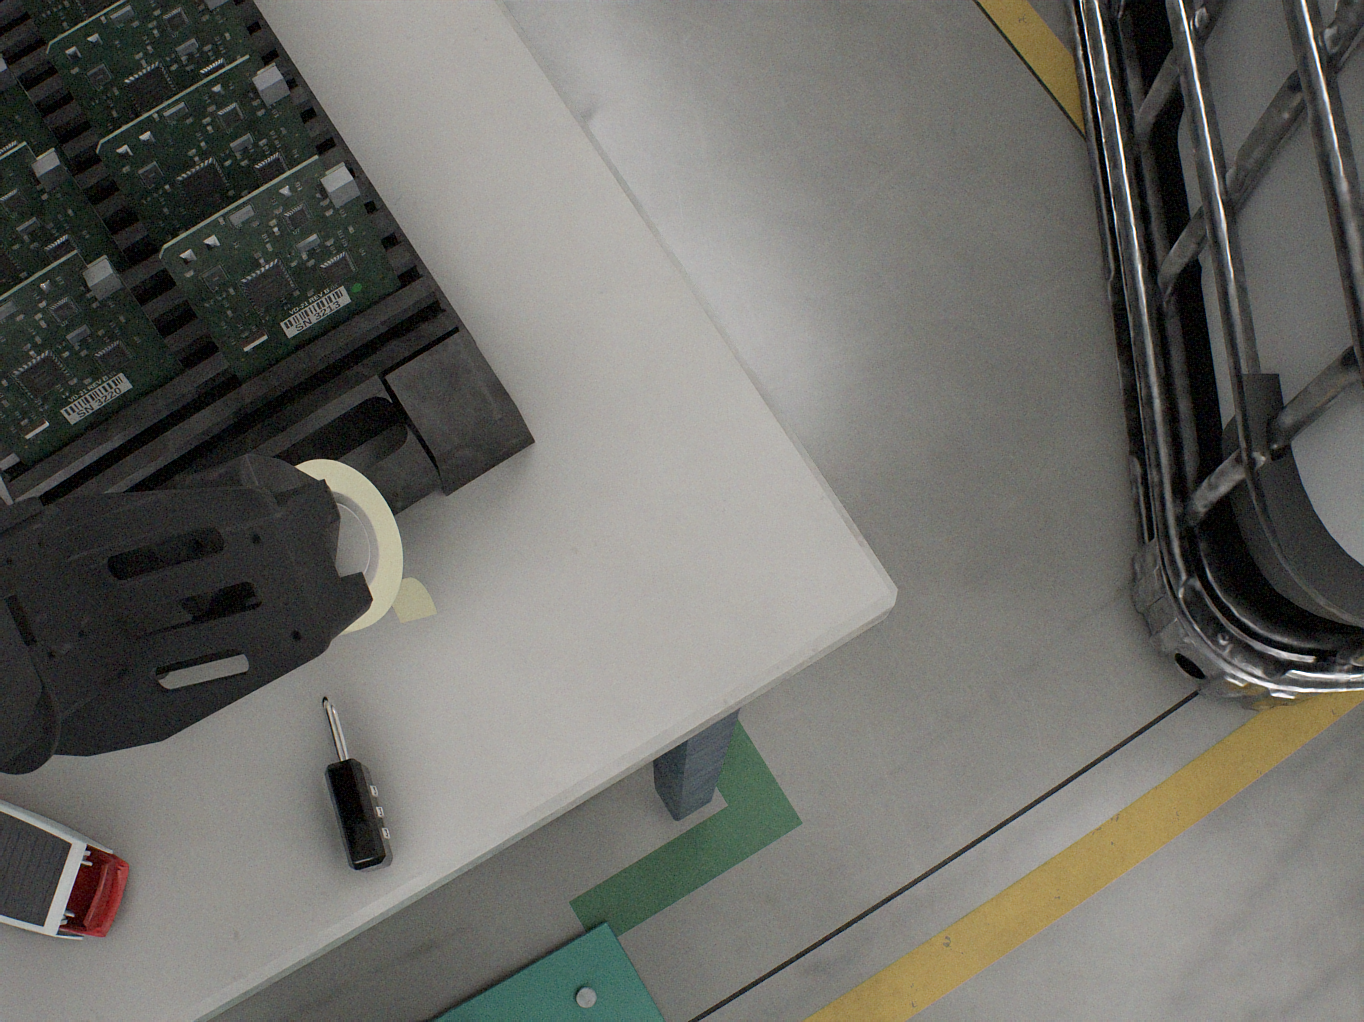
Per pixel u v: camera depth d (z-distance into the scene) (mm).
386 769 508
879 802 1354
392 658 520
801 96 1566
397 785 507
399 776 508
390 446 542
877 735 1372
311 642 341
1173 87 1296
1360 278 916
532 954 1313
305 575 339
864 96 1567
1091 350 1484
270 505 332
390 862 492
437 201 571
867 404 1466
